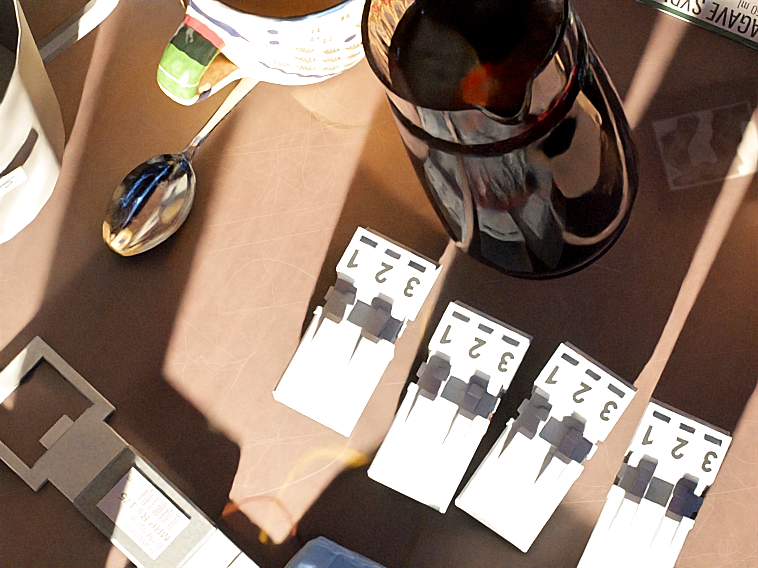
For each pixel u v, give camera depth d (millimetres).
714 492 832
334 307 830
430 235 856
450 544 829
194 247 856
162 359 846
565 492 814
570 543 828
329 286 851
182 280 853
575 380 815
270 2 868
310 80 846
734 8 873
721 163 861
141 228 855
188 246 856
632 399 840
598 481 833
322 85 870
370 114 867
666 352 844
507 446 809
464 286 851
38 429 840
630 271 851
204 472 836
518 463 814
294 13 867
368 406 841
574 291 850
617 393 816
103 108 869
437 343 819
